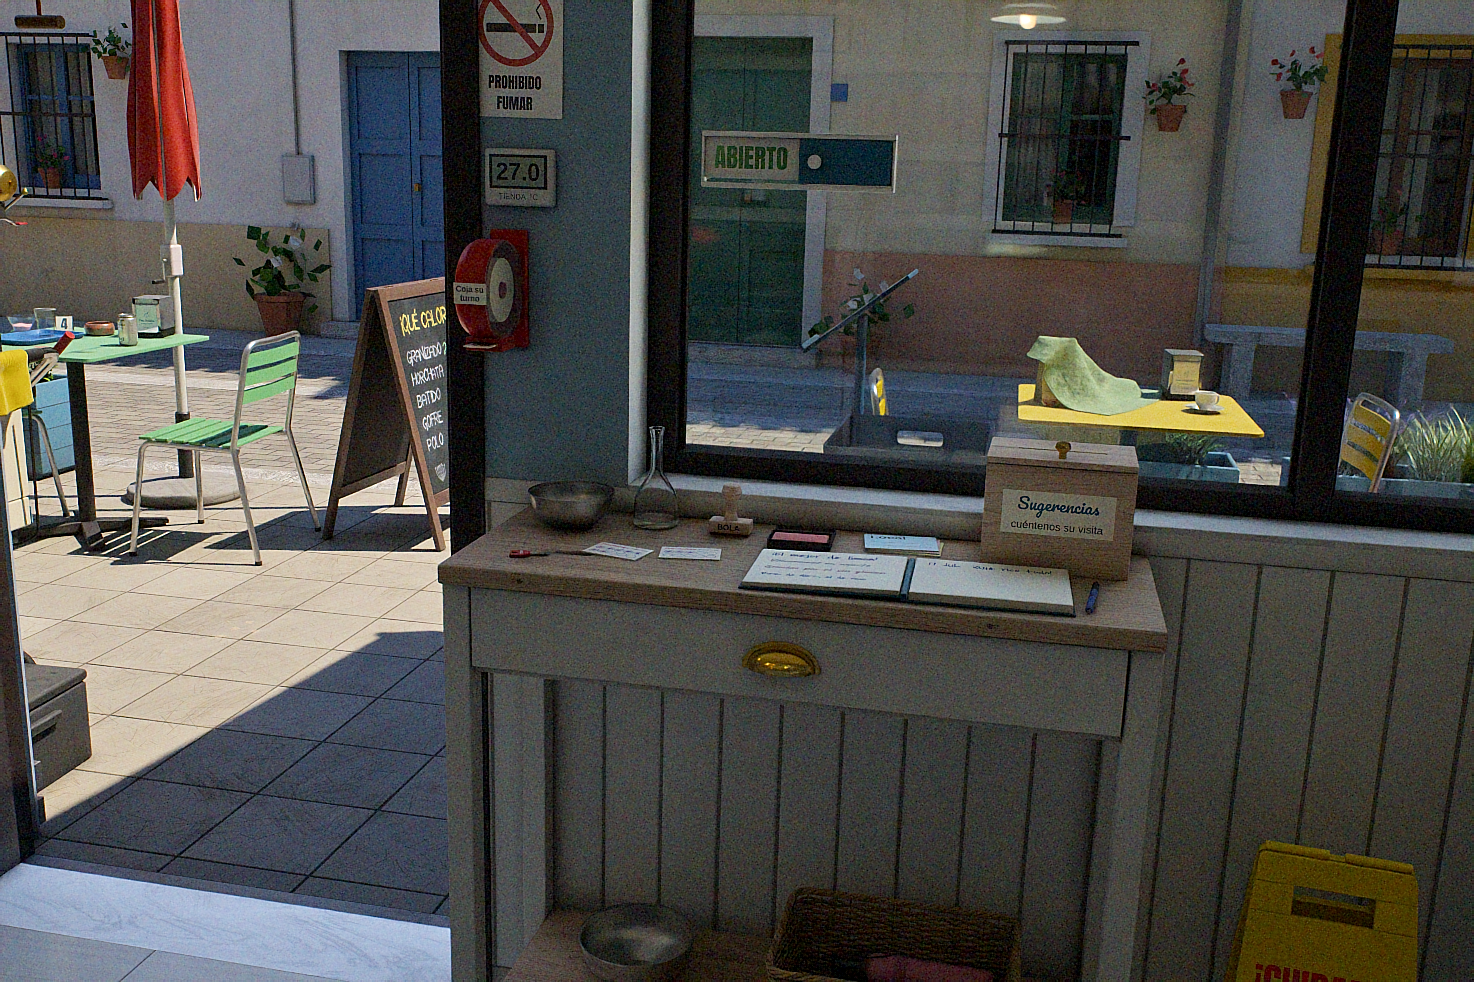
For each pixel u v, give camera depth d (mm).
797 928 2154
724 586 1789
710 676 1813
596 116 2033
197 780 3248
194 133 5560
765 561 1871
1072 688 1710
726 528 2027
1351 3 1894
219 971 2497
